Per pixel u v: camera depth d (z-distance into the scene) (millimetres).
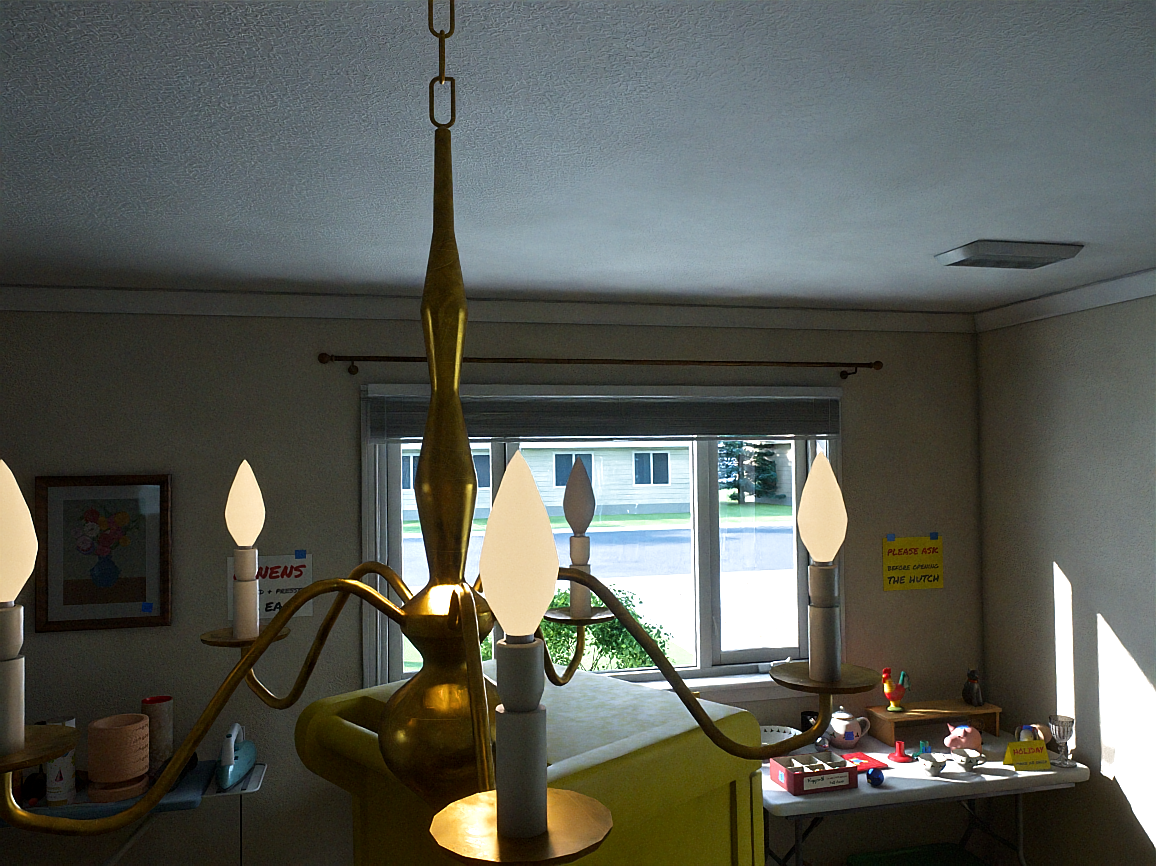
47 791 2516
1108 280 3005
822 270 2806
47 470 2916
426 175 1823
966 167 1818
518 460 386
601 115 1517
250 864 3032
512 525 374
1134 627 2986
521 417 3229
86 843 2916
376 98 1434
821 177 1870
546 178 1852
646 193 1967
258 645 573
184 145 1633
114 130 1555
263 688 802
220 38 1225
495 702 630
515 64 1317
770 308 3468
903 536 3648
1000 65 1343
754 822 1880
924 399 3686
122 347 2977
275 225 2189
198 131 1565
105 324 2967
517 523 374
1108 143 1688
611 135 1611
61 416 2929
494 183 1881
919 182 1914
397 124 1545
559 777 1531
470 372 3248
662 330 3425
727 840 1840
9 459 2891
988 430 3686
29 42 1229
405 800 1959
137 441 2981
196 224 2171
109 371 2966
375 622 3143
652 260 2632
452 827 381
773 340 3533
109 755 2542
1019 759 3095
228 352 3055
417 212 2092
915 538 3659
